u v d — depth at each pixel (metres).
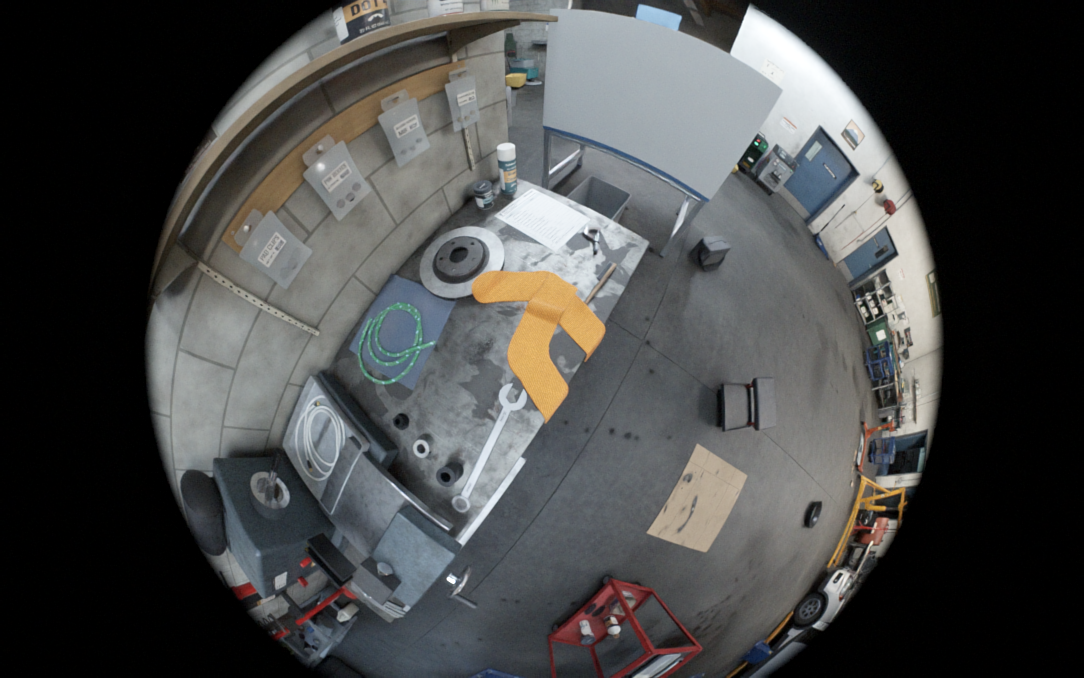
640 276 1.744
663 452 1.380
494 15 0.107
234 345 0.214
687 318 1.667
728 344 1.629
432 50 0.205
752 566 1.004
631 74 0.633
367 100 0.211
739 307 1.745
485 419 0.573
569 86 0.860
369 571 0.258
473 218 0.752
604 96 0.844
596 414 1.440
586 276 0.700
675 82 0.556
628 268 0.719
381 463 0.461
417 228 0.656
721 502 1.256
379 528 0.378
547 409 0.581
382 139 0.335
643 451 1.381
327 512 0.360
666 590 1.031
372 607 0.324
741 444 1.395
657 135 0.927
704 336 1.633
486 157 0.690
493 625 0.910
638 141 1.034
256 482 0.192
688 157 0.939
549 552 1.164
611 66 0.630
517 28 1.924
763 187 2.716
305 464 0.415
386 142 0.351
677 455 1.375
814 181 1.784
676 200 2.095
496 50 0.312
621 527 1.226
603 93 0.827
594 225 0.765
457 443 0.551
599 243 0.741
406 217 0.586
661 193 2.105
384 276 0.648
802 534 1.016
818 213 2.178
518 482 1.300
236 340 0.218
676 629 0.833
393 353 0.594
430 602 0.936
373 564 0.286
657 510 1.261
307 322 0.437
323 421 0.463
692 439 1.408
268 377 0.346
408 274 0.679
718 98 0.499
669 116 0.772
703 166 0.927
